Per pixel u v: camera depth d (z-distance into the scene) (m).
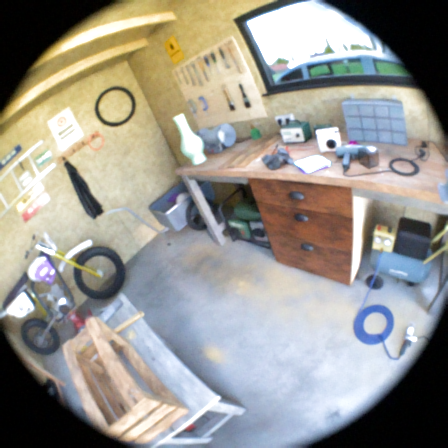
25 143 1.585
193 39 1.419
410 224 0.890
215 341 1.426
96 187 2.343
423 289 0.930
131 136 2.507
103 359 0.568
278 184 1.198
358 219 1.044
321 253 1.292
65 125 1.890
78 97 1.896
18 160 1.511
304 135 1.251
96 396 0.533
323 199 1.033
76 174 2.043
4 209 1.530
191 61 1.608
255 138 1.681
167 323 1.714
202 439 0.709
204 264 2.162
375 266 1.127
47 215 1.963
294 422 0.734
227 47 1.283
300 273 1.622
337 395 0.764
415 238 0.825
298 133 1.264
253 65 1.323
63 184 2.048
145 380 0.702
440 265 0.851
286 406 0.848
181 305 1.833
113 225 2.576
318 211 1.107
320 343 1.104
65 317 1.707
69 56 1.091
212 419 0.807
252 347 1.285
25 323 1.431
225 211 2.803
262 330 1.366
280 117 1.471
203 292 1.868
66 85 1.679
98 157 2.283
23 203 1.711
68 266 2.218
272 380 1.033
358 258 1.260
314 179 0.964
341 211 0.990
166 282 2.153
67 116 1.873
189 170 1.696
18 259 1.718
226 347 1.355
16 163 1.512
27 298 1.432
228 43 1.263
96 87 2.009
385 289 1.138
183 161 2.915
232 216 2.338
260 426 0.785
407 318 0.874
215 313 1.639
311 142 1.265
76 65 1.322
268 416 0.830
